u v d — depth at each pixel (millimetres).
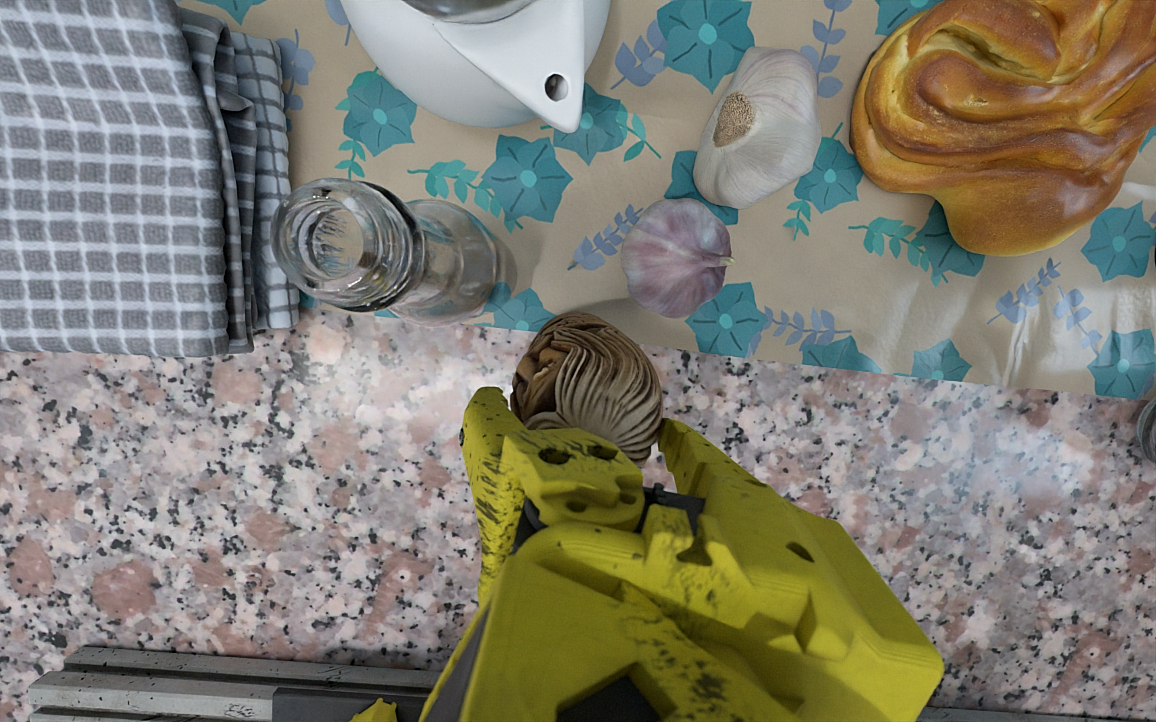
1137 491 292
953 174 229
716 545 62
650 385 150
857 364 273
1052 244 240
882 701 69
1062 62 211
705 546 63
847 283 266
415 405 267
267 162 225
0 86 176
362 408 266
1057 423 284
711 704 52
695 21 243
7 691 283
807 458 281
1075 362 277
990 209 232
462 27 155
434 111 197
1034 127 212
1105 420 285
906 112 223
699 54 245
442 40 159
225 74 204
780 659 67
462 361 265
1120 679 312
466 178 250
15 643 279
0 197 181
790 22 244
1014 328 268
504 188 251
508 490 94
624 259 234
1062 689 311
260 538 275
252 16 235
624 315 263
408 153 246
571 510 77
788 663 67
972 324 271
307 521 275
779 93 200
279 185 229
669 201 228
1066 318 273
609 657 52
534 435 93
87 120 183
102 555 273
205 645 284
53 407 260
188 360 259
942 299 269
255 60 221
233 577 278
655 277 223
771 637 66
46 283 189
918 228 262
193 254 193
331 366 262
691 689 53
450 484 275
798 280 264
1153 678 313
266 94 223
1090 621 305
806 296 266
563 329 170
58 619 278
